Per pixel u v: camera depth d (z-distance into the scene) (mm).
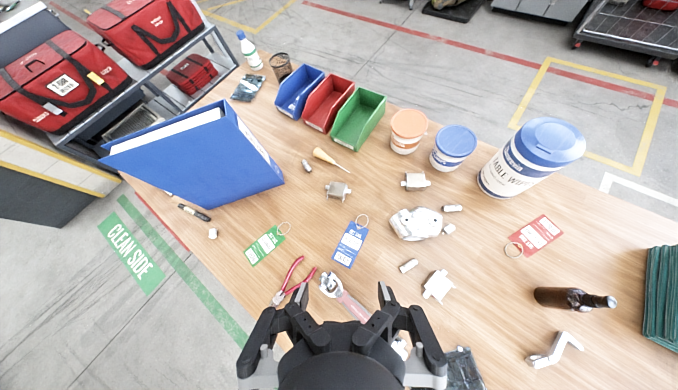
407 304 491
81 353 1357
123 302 1456
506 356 431
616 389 393
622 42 1633
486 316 462
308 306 516
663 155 1387
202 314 1358
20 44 1508
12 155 1353
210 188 570
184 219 661
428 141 661
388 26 2316
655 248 458
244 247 598
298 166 686
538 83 1748
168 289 1452
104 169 1858
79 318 1451
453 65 1956
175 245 1580
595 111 1579
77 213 1814
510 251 507
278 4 2815
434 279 477
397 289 506
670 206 1262
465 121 1692
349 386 90
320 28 2468
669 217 1240
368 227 575
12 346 1432
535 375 414
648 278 448
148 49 1666
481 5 2256
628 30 1672
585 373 406
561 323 441
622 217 506
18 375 1353
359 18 2447
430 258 524
